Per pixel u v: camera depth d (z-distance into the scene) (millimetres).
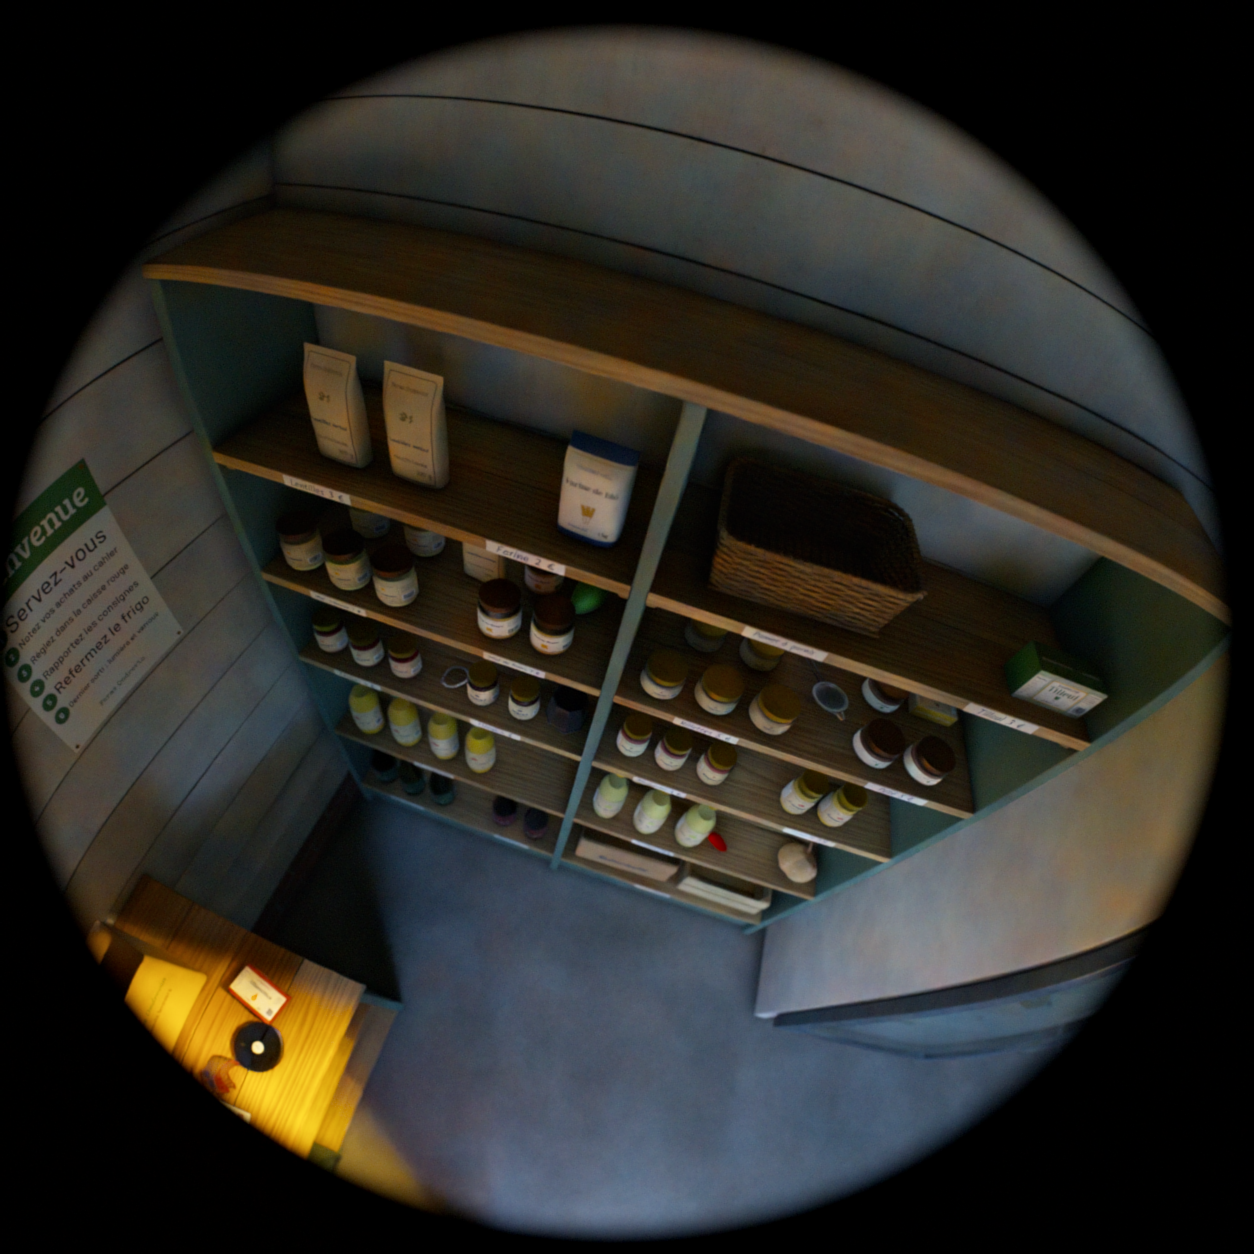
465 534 824
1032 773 886
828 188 629
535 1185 1385
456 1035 1634
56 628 696
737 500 934
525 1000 1741
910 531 842
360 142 710
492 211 771
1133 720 714
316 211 792
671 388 572
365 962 1719
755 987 1886
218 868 1294
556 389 956
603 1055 1671
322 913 1787
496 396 999
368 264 642
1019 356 701
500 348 925
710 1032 1767
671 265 756
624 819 1596
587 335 590
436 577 1146
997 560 950
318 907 1797
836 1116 1627
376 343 977
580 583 1131
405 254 685
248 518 988
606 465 746
